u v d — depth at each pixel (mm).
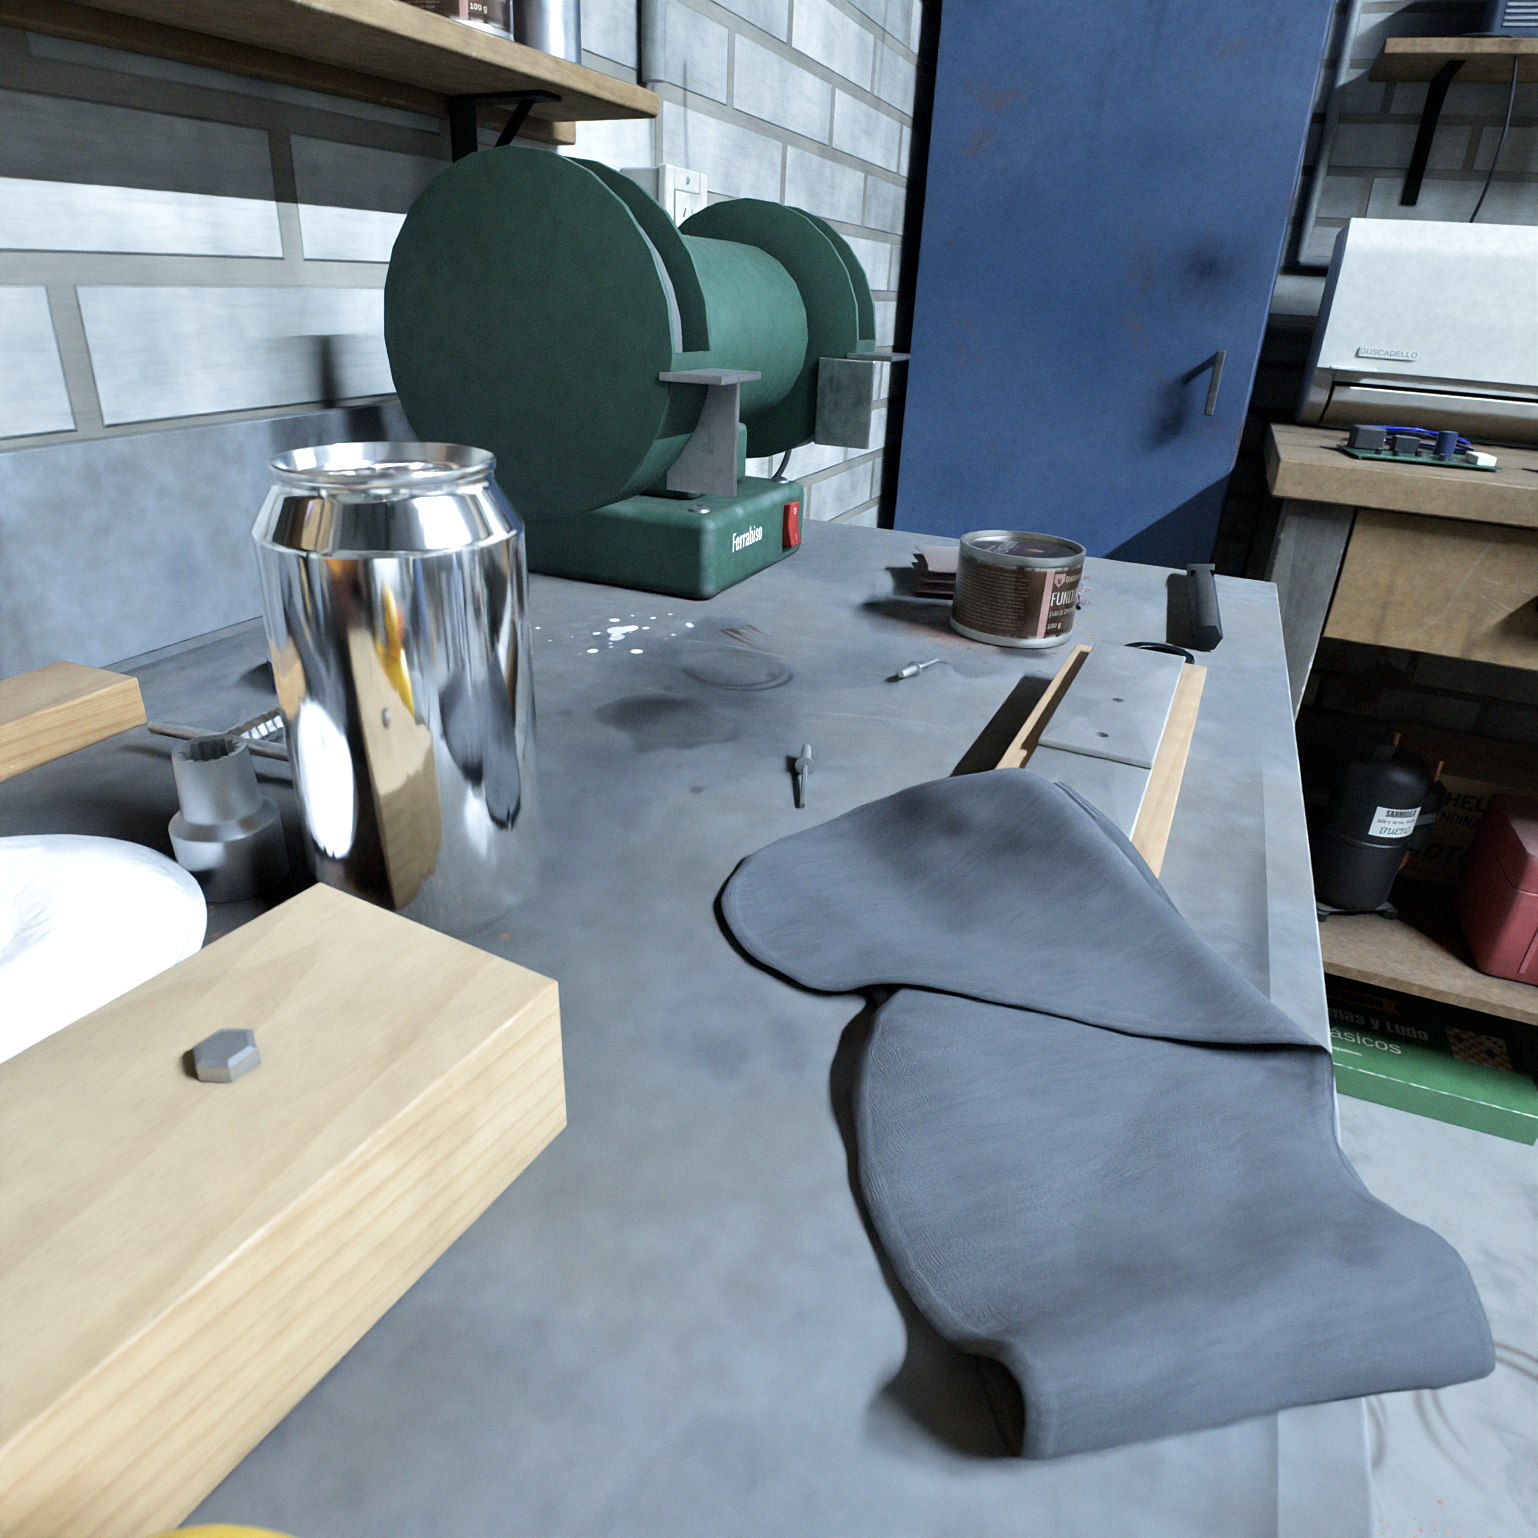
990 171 1332
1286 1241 179
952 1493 152
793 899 295
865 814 330
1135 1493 152
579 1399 163
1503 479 1085
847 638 533
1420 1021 1547
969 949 271
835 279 656
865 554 706
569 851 323
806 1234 195
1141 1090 226
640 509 579
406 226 482
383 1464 152
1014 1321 167
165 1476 138
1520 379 1315
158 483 461
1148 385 1353
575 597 583
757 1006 257
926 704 451
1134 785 331
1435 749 1629
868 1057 230
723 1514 148
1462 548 1115
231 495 498
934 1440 159
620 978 265
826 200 1157
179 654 475
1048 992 250
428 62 490
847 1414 163
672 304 468
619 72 751
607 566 599
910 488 1545
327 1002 191
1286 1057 236
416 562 223
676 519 569
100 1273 136
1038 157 1302
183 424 494
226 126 477
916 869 300
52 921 242
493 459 243
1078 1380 149
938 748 408
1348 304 1363
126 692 390
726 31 877
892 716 437
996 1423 160
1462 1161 1353
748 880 306
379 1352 169
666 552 579
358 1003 191
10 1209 145
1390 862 1440
